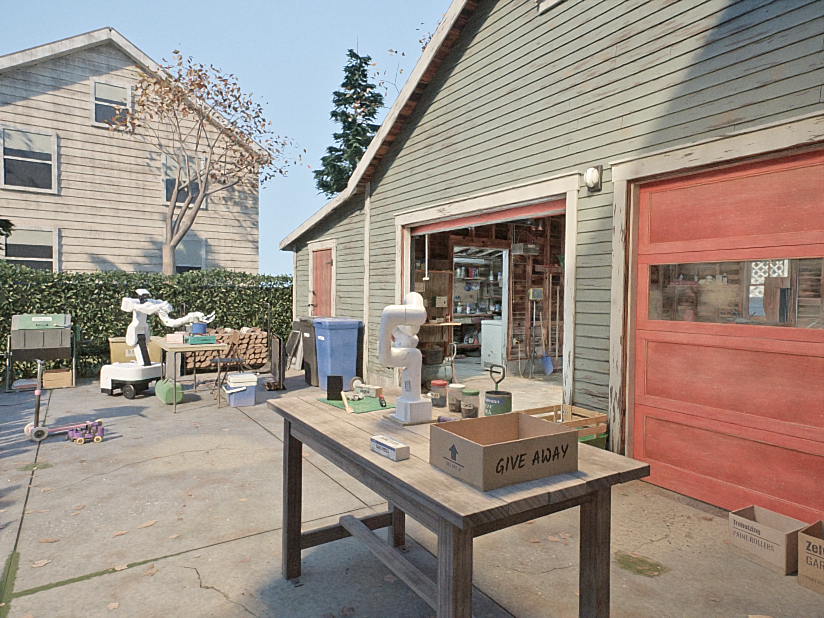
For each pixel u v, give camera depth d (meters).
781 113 2.896
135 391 6.226
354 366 6.848
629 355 3.706
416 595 2.283
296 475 2.395
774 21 2.928
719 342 3.266
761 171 3.072
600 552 1.652
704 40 3.236
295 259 9.184
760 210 3.086
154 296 8.200
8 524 2.958
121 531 2.859
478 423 1.676
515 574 2.465
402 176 6.194
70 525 2.940
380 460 1.607
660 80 3.475
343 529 2.555
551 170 4.248
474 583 2.383
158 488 3.477
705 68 3.230
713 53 3.190
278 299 9.366
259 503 3.240
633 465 1.601
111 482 3.583
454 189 5.348
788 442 2.964
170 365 7.828
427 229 6.013
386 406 2.351
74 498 3.313
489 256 11.703
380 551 2.245
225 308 8.761
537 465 1.459
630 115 3.659
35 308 7.414
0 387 6.966
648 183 3.662
